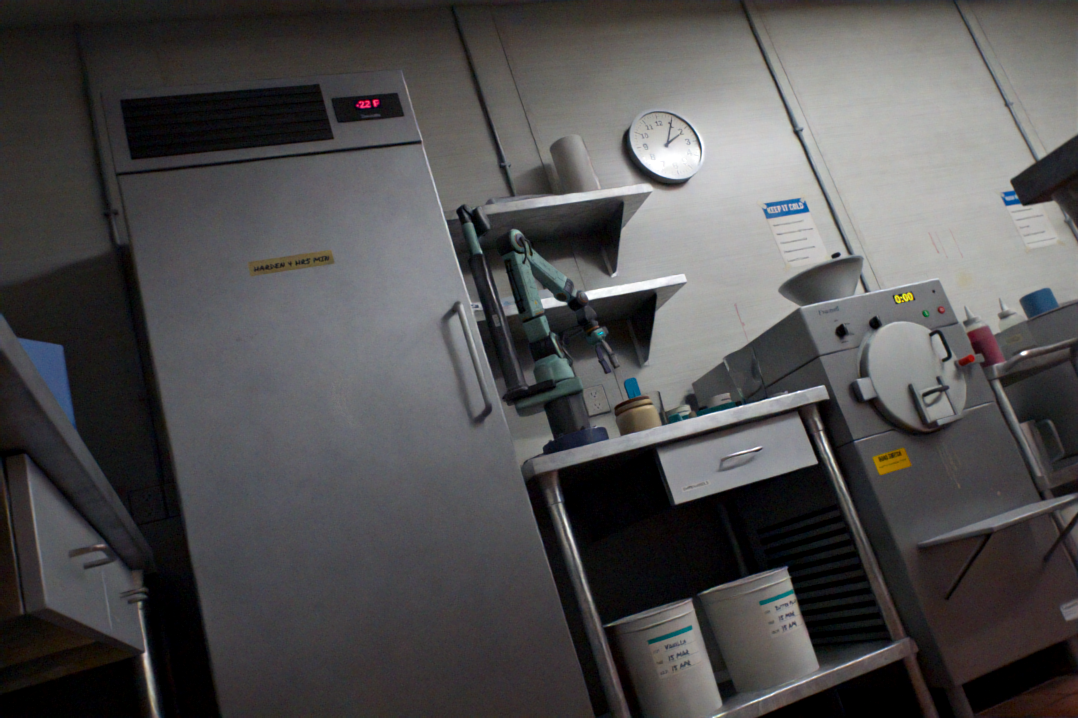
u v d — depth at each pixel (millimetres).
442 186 3089
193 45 3009
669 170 3360
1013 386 3114
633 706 2109
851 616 2498
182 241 1975
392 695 1767
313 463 1884
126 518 1319
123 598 1406
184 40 3006
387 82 2280
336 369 1971
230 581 1757
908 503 2336
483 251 3044
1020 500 2443
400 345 2034
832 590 2550
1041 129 4102
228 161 2080
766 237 3417
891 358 2440
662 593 2792
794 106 3706
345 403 1949
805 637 2209
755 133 3591
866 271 3499
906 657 2193
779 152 3591
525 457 2823
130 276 2671
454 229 2811
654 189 3346
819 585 2606
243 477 1834
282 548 1806
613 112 3421
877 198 3655
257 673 1713
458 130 3190
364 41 3211
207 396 1871
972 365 2565
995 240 3762
